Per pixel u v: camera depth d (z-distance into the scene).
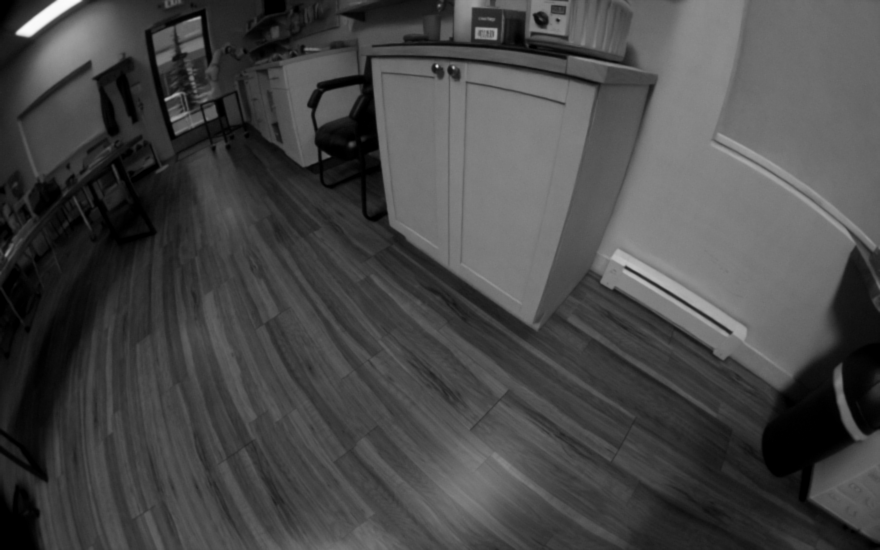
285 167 2.178
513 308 0.984
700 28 0.535
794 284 0.632
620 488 0.638
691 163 0.803
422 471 0.708
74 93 1.071
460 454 0.752
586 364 0.979
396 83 0.838
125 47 1.451
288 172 2.098
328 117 1.859
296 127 1.719
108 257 1.277
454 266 1.115
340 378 0.915
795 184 0.566
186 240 1.445
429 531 0.574
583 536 0.542
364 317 1.114
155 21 1.612
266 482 0.606
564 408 0.858
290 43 2.405
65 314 0.789
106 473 0.349
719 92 0.609
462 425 0.822
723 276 0.872
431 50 0.652
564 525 0.576
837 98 0.301
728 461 0.612
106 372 0.673
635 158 0.954
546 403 0.875
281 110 1.763
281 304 1.133
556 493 0.653
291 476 0.640
